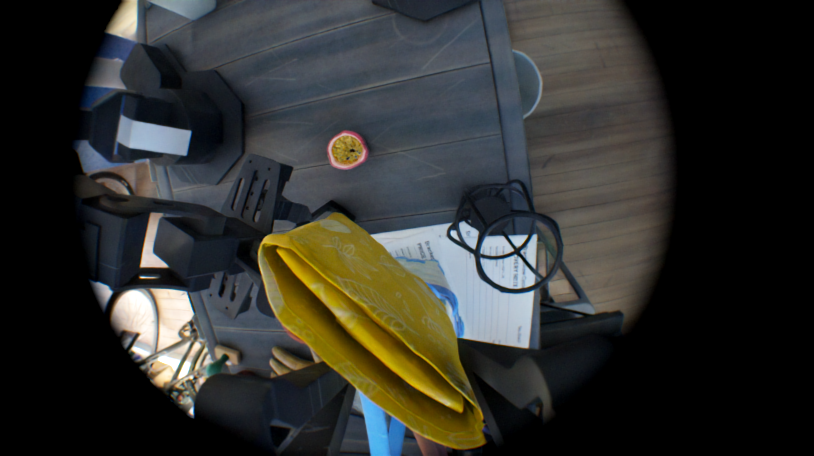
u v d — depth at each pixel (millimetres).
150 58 407
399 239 420
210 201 480
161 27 456
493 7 350
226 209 243
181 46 452
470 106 375
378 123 403
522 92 1010
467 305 413
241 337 514
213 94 439
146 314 1820
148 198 163
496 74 363
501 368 68
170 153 367
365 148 376
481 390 85
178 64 446
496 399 80
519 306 398
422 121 391
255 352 512
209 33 437
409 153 400
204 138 405
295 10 404
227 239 183
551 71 1106
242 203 237
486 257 324
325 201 436
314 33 403
